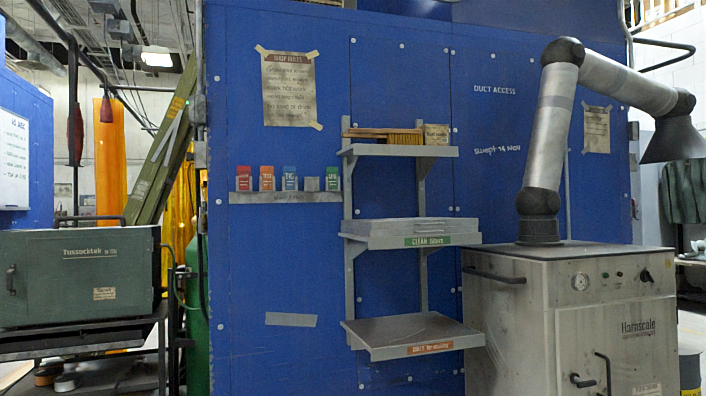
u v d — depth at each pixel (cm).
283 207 158.9
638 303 134.0
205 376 185.5
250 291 154.1
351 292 163.6
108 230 168.8
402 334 142.9
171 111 232.6
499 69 191.4
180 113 231.7
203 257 186.9
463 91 185.0
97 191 1176.7
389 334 143.2
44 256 161.7
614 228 210.9
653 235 429.3
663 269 140.5
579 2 208.8
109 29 639.7
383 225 131.5
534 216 159.9
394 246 132.0
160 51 764.8
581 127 206.3
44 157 463.8
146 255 172.8
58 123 1152.5
